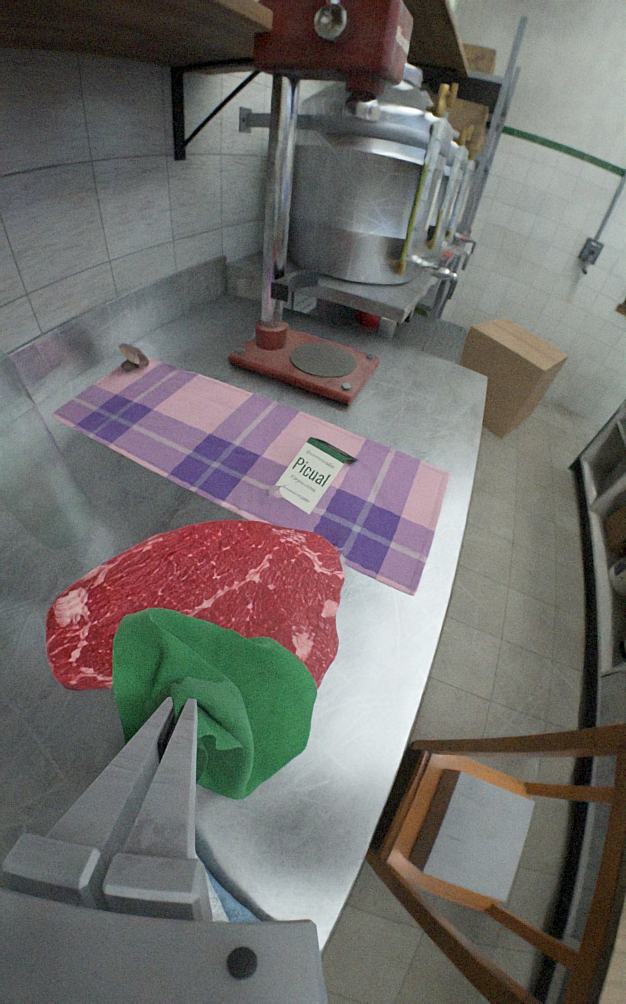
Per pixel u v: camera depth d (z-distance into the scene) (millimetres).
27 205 289
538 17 864
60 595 256
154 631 231
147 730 114
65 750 194
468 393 568
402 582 325
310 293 661
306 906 154
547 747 420
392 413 497
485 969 217
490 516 1575
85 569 291
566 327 2016
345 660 273
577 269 1734
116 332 510
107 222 400
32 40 160
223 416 448
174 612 255
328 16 178
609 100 1012
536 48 986
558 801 809
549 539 1526
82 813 68
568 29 848
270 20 200
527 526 1563
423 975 492
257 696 230
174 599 271
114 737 209
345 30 186
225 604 275
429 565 342
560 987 370
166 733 118
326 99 428
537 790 699
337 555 319
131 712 218
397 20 180
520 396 1759
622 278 1622
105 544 310
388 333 655
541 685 1074
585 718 992
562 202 1513
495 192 1652
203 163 487
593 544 1400
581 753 363
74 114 266
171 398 461
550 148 1336
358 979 487
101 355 503
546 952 339
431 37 630
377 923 592
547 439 2070
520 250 1830
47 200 307
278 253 428
